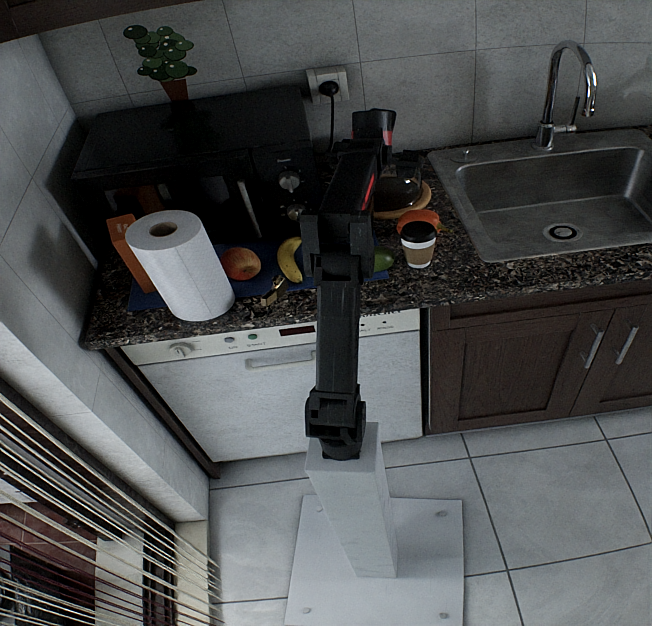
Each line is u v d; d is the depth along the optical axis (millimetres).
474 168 1460
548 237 1464
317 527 1680
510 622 1427
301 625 1475
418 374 1442
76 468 1281
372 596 1518
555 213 1534
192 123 1229
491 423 1699
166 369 1316
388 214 1314
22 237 1008
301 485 1795
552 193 1544
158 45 1235
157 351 1247
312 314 1129
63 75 1264
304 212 777
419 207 1328
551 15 1246
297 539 1659
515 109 1460
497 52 1324
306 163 1136
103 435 1223
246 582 1590
